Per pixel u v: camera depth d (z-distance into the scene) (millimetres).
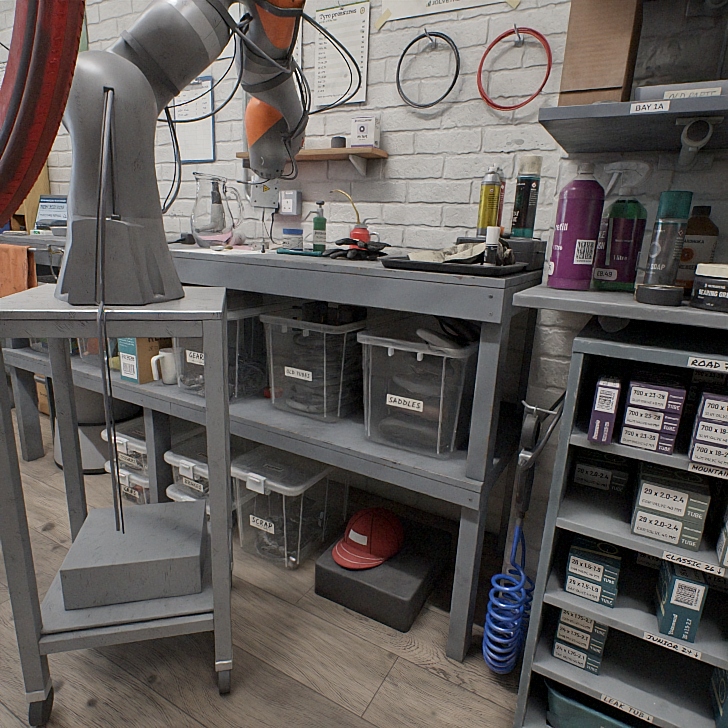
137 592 1078
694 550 825
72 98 834
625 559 1065
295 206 1854
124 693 1109
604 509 944
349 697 1125
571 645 987
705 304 759
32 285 1728
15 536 915
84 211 900
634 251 963
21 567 933
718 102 692
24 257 1675
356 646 1264
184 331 894
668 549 829
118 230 870
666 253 859
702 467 775
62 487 1940
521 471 913
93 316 849
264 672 1178
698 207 942
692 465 781
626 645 1047
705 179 989
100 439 2030
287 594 1432
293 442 1328
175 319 884
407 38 1569
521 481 978
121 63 861
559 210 946
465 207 1586
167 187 2220
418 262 1050
